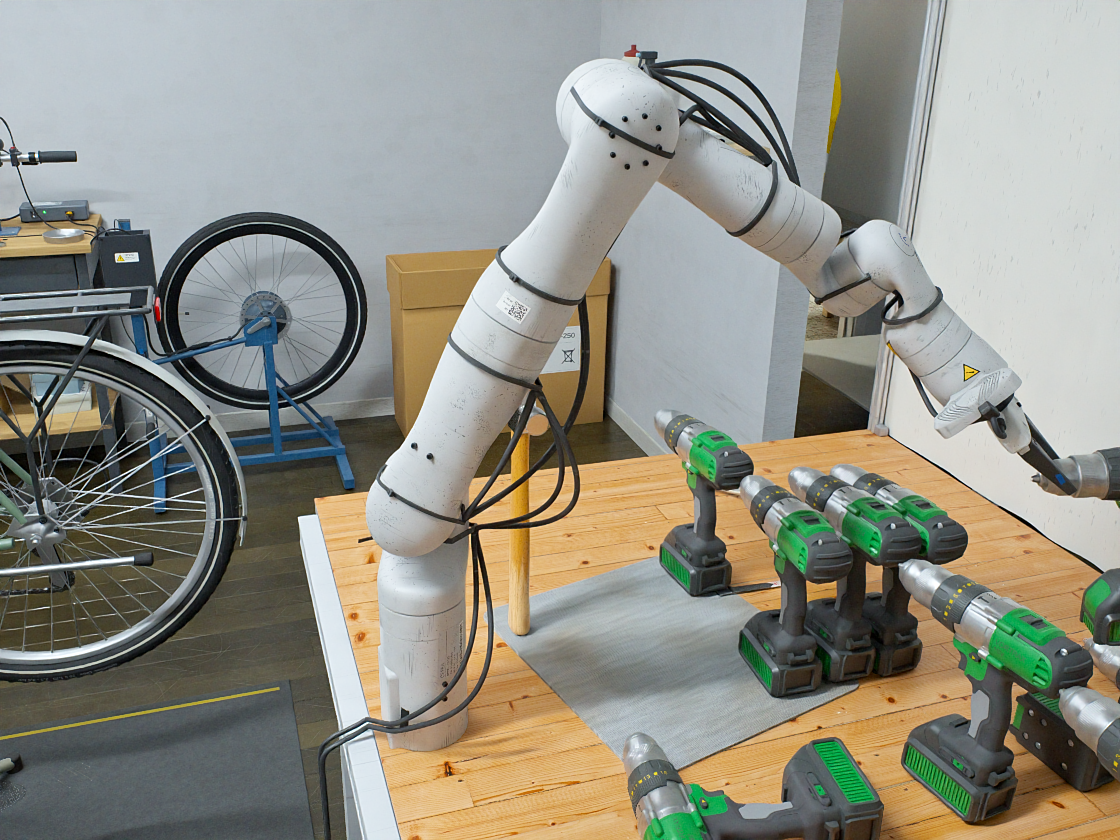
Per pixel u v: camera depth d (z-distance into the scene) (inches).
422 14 135.88
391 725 43.67
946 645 52.43
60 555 115.09
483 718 46.44
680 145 37.21
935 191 69.73
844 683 49.10
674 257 129.04
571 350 147.99
